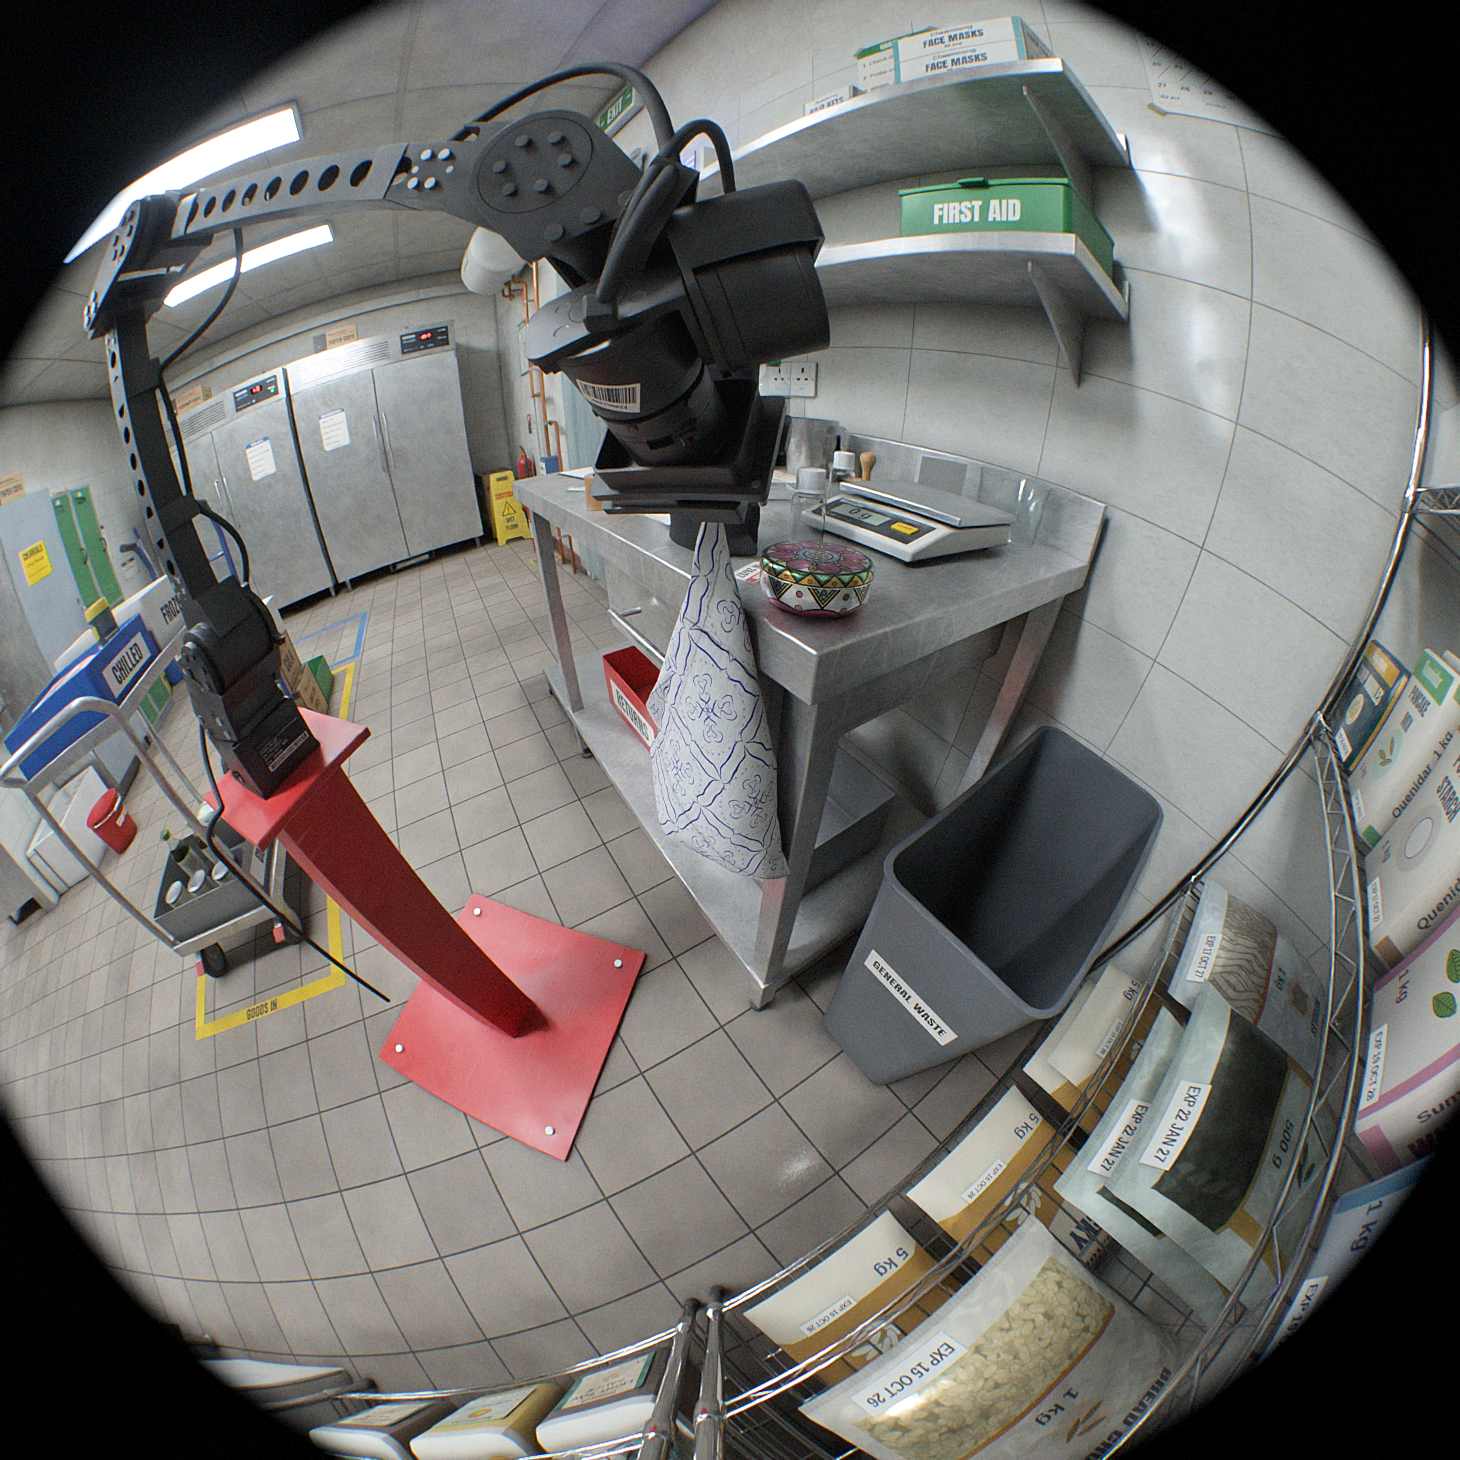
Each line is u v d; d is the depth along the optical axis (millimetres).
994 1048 807
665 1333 329
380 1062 724
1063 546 588
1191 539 426
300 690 1449
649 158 788
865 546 496
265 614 280
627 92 564
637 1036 866
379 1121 618
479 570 3057
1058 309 347
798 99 385
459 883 1131
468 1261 431
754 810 419
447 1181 558
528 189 83
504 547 3477
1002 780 667
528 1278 432
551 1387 194
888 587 399
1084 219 214
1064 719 732
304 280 1335
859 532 476
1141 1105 263
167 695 1757
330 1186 457
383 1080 694
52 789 682
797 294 119
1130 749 629
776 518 579
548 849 1240
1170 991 361
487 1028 832
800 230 101
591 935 1049
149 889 853
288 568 2504
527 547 3423
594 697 1456
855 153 368
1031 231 254
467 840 1245
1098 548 565
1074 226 219
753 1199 606
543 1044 822
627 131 749
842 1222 559
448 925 617
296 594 2651
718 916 893
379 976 888
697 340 140
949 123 221
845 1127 714
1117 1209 186
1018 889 854
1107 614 595
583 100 636
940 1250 482
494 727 1650
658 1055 836
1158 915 583
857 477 878
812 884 922
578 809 1358
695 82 457
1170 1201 137
